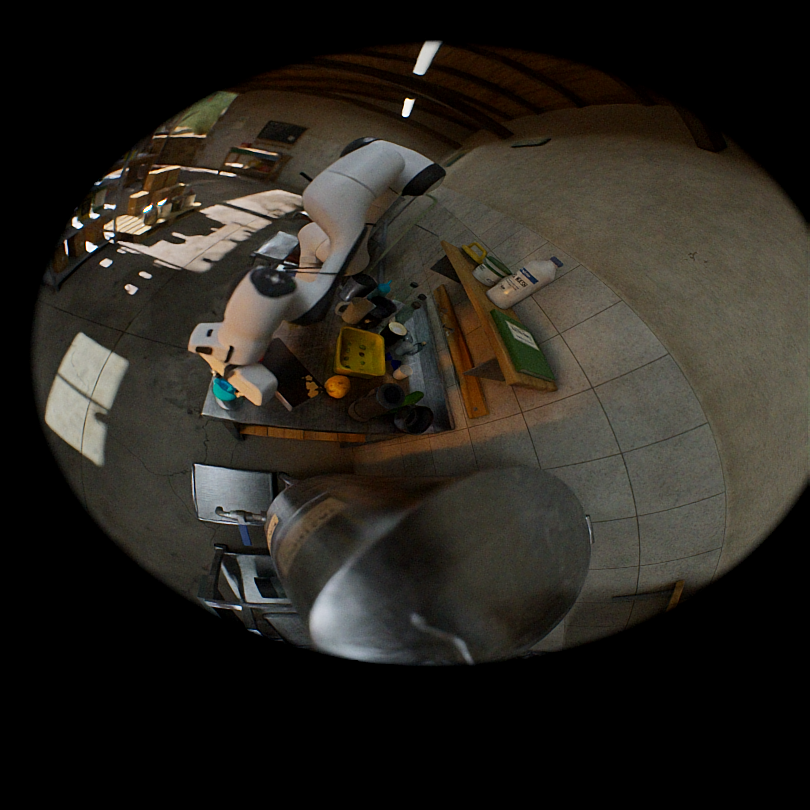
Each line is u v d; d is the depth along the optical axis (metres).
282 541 0.165
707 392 0.247
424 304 1.122
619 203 0.448
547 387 0.475
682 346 0.312
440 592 0.075
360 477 0.410
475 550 0.125
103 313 0.441
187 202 1.015
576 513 0.241
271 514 0.306
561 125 0.667
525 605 0.068
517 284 0.549
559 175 0.665
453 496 0.174
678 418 0.281
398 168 0.234
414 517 0.140
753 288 0.165
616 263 0.463
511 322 0.544
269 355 0.523
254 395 0.324
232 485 0.636
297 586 0.065
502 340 0.473
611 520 0.271
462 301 0.921
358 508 0.196
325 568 0.087
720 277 0.237
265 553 0.485
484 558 0.120
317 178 0.205
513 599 0.077
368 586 0.067
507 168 1.019
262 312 0.232
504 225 0.864
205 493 0.518
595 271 0.510
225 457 0.777
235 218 1.712
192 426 0.744
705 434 0.221
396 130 2.322
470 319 0.849
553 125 0.736
